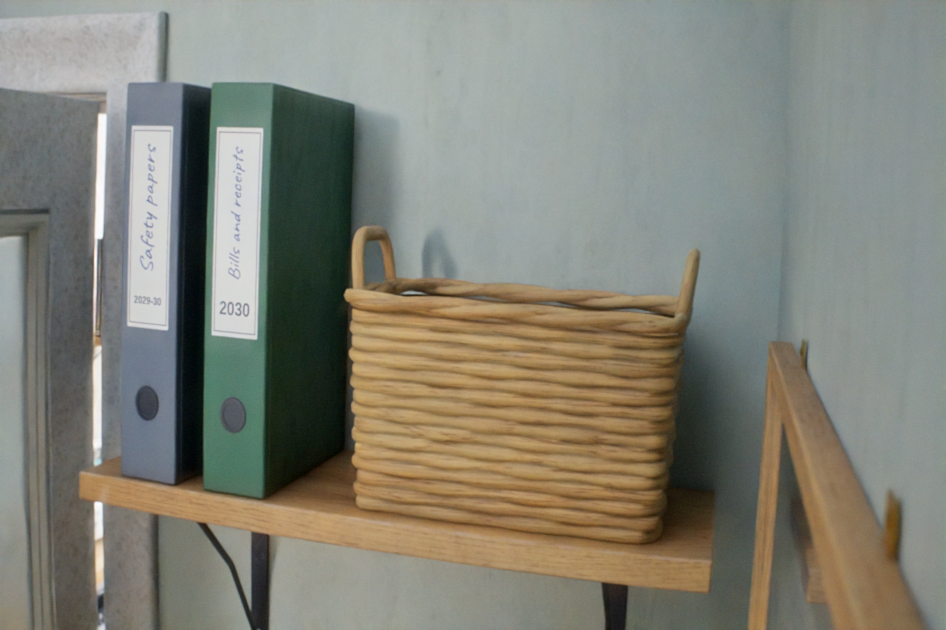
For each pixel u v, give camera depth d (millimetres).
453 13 1265
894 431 374
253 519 1077
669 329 985
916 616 291
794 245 982
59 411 1315
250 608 1373
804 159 896
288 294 1120
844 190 580
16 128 1188
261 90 1057
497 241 1268
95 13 1379
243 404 1081
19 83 1398
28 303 1264
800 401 636
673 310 1177
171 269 1091
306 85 1313
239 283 1074
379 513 1070
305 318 1170
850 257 540
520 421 1027
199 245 1131
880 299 428
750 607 930
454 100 1271
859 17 528
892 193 407
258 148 1061
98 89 1368
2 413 1217
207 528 1202
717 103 1200
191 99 1094
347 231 1287
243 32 1329
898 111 397
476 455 1039
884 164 431
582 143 1238
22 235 1244
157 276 1096
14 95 1179
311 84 1311
